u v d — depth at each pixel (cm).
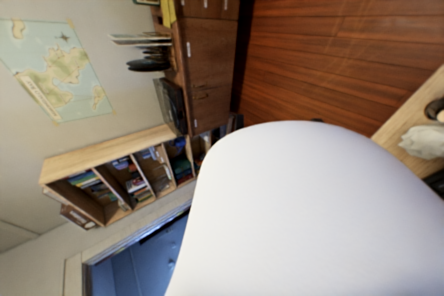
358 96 79.9
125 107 128.4
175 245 380.0
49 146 112.6
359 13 68.5
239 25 122.8
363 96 78.3
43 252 138.7
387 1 61.2
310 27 85.2
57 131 110.3
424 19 56.2
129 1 94.1
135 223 159.4
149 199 180.6
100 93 112.3
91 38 93.6
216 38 99.2
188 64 98.1
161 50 106.9
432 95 21.7
